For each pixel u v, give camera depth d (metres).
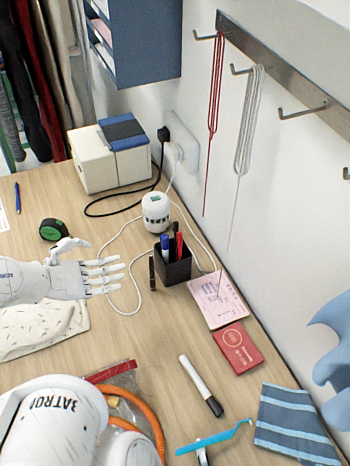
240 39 0.689
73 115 1.407
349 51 0.489
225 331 0.913
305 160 0.632
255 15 0.639
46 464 0.281
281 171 0.704
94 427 0.339
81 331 0.917
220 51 0.709
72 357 0.881
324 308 0.604
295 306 0.802
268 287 0.889
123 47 0.869
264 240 0.839
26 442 0.299
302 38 0.557
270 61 0.631
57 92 1.398
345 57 0.498
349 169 0.549
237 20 0.689
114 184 1.223
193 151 1.005
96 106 2.133
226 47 0.748
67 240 0.764
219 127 0.874
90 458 0.322
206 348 0.901
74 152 1.180
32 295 0.686
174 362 0.878
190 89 0.955
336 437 0.809
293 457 0.753
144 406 0.800
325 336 0.733
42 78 1.275
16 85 1.219
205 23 0.794
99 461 0.337
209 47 0.808
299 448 0.762
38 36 1.311
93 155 1.131
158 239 1.109
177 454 0.727
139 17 0.839
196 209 1.170
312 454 0.757
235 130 0.812
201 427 0.792
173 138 1.067
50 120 1.408
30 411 0.325
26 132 1.333
